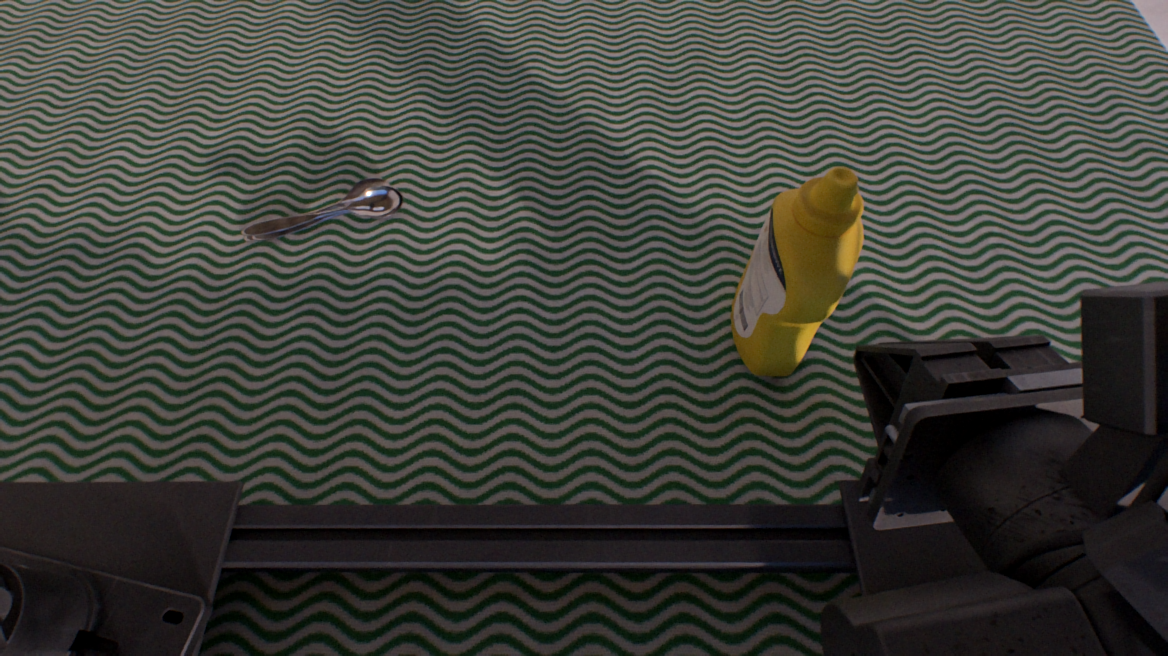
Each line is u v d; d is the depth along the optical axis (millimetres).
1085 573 194
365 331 538
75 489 429
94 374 525
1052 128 636
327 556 408
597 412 495
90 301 562
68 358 533
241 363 526
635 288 553
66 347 539
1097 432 196
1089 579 193
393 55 722
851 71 687
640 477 469
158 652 368
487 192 614
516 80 694
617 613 423
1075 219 577
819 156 625
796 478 465
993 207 587
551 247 578
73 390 518
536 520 415
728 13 744
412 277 565
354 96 689
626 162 628
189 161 646
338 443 488
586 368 515
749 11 744
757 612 421
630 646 413
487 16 753
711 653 409
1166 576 155
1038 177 604
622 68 700
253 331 542
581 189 612
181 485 428
